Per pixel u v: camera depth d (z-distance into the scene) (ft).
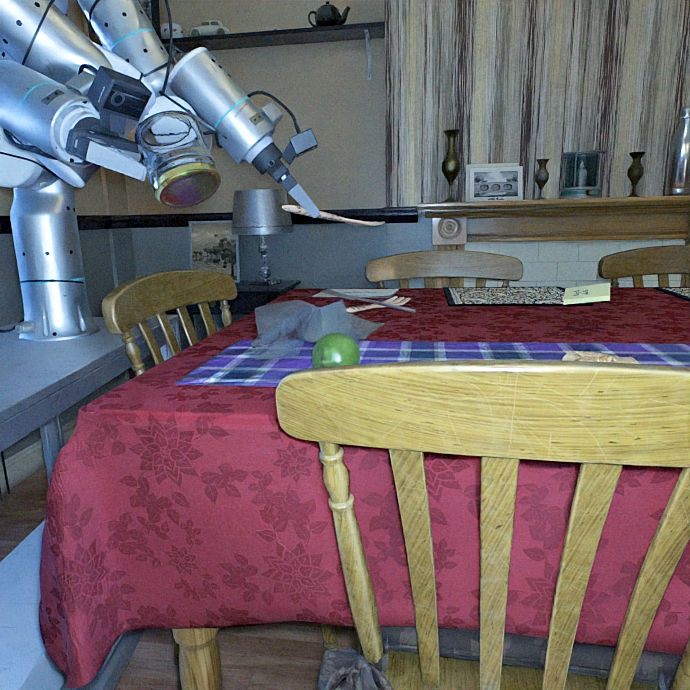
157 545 2.259
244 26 8.272
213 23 7.959
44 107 2.437
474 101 6.904
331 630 3.549
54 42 2.713
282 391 1.641
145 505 2.202
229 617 2.324
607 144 6.787
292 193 3.341
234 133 3.279
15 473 6.767
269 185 8.761
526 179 7.020
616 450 1.384
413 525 1.729
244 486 2.068
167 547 2.247
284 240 8.928
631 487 1.846
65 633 2.265
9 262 6.700
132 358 3.453
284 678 3.839
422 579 1.837
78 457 2.142
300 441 1.995
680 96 6.551
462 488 1.938
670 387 1.299
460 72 6.852
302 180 8.664
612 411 1.341
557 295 4.543
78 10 7.957
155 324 4.232
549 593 1.957
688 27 6.380
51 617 2.298
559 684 1.891
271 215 7.887
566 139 6.844
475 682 2.038
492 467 1.510
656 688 1.993
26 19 2.637
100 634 2.251
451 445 1.480
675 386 1.297
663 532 1.551
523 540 1.943
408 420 1.492
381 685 1.979
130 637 3.638
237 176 8.805
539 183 6.723
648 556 1.617
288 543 2.095
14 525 5.874
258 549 2.130
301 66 8.279
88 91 2.353
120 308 3.360
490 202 6.677
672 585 1.895
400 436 1.523
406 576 2.037
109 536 2.258
